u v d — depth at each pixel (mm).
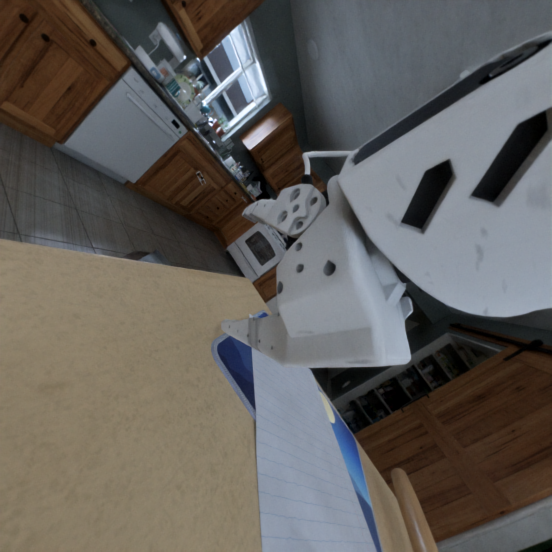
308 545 104
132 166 1787
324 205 71
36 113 1149
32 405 56
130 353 93
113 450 66
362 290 52
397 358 56
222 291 224
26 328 66
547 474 906
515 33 838
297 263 67
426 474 1276
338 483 166
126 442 70
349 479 187
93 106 1291
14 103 1064
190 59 1821
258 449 120
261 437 128
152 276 140
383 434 1816
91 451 61
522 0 762
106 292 102
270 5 1793
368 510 180
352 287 53
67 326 77
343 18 1513
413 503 208
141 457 71
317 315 62
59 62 1042
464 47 1025
